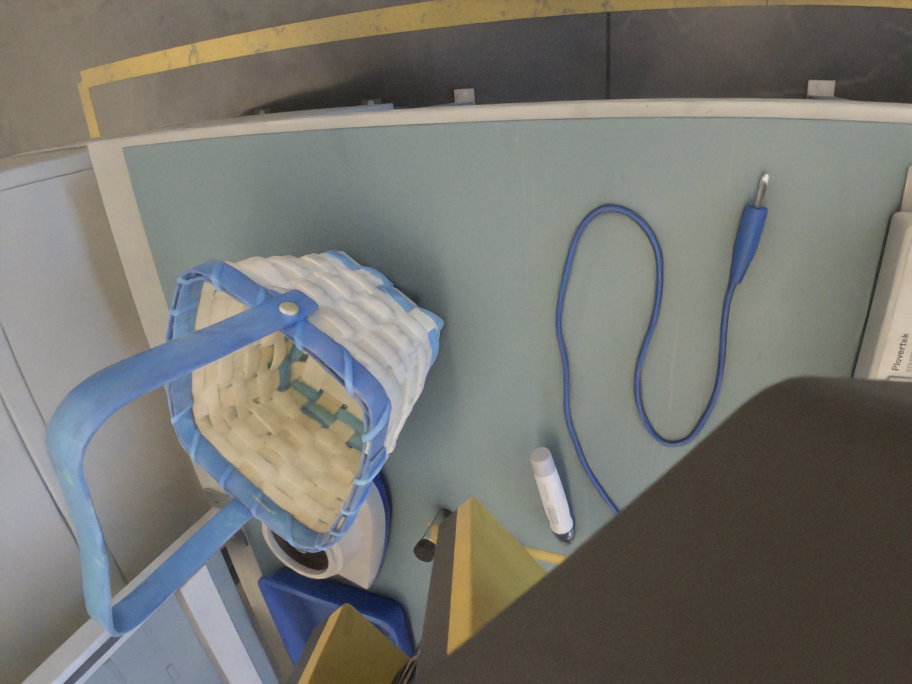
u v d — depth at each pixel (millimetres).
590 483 399
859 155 249
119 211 468
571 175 307
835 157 254
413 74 1096
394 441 395
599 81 976
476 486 444
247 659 652
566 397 370
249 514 381
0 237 453
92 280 548
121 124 1455
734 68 885
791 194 269
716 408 336
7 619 476
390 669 84
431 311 384
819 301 286
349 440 439
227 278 281
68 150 645
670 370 337
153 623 537
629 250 314
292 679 72
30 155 706
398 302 350
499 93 1051
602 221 312
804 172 262
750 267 293
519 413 395
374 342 305
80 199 523
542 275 341
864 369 272
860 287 275
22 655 489
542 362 369
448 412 420
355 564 497
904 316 244
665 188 292
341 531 335
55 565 529
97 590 255
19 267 474
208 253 442
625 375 350
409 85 1110
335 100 1185
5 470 476
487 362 386
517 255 341
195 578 566
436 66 1072
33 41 1451
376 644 87
